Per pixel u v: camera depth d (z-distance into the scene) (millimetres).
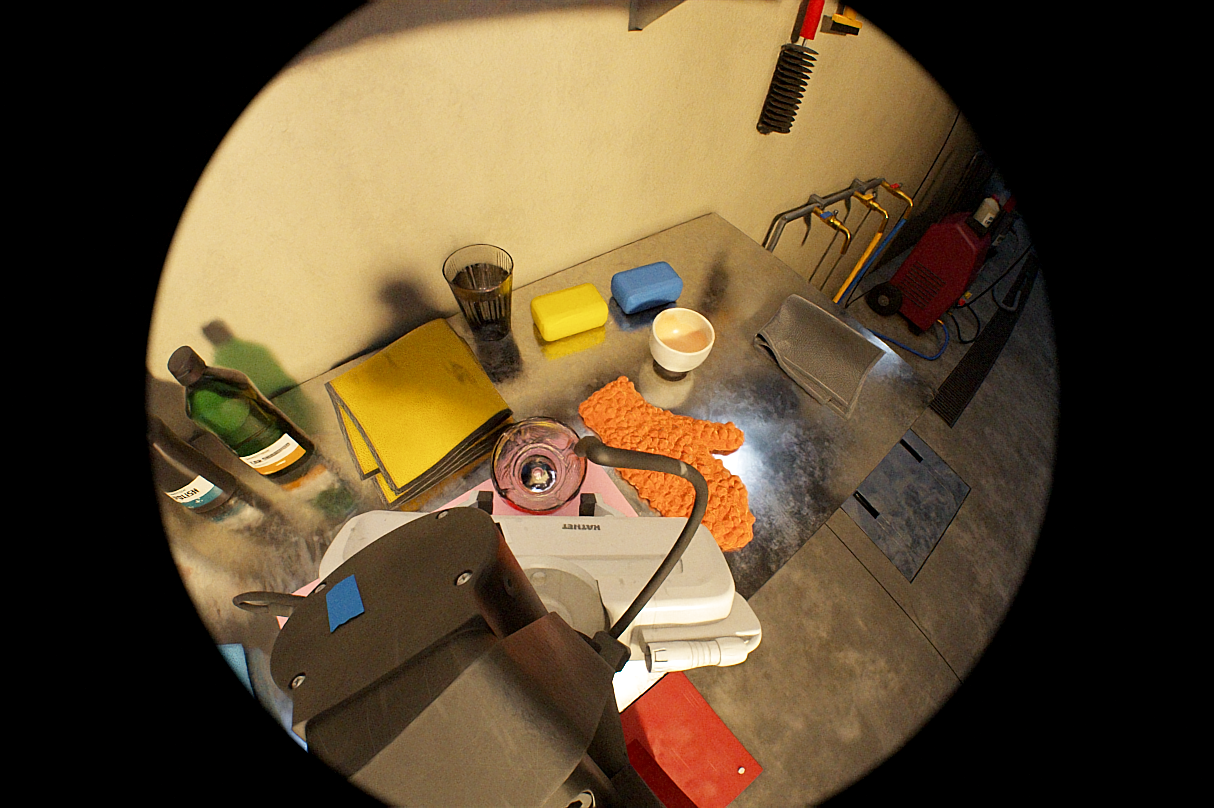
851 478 515
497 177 502
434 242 515
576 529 214
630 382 551
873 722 1030
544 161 525
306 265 428
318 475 459
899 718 1030
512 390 549
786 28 573
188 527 401
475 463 487
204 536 400
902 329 2003
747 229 994
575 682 69
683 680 1083
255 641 350
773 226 1068
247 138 299
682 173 704
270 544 408
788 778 948
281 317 450
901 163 1314
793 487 502
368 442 446
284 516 428
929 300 1817
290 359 497
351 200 411
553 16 389
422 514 212
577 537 207
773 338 611
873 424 566
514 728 51
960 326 2080
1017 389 1856
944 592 1262
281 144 326
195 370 306
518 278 654
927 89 1011
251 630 356
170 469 342
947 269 1679
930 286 1783
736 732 1021
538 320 579
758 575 439
